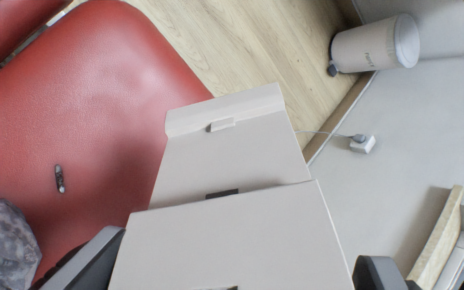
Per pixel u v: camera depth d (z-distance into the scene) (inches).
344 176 38.83
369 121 43.94
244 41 41.16
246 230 2.10
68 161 9.72
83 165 10.01
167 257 2.12
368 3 45.36
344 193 36.48
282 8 43.89
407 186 30.40
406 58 38.38
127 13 10.43
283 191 2.30
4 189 8.67
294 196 2.22
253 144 3.39
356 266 2.15
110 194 10.65
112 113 10.35
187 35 36.68
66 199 9.82
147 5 33.52
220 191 2.81
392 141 37.27
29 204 9.15
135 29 10.53
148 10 33.68
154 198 3.15
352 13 49.22
